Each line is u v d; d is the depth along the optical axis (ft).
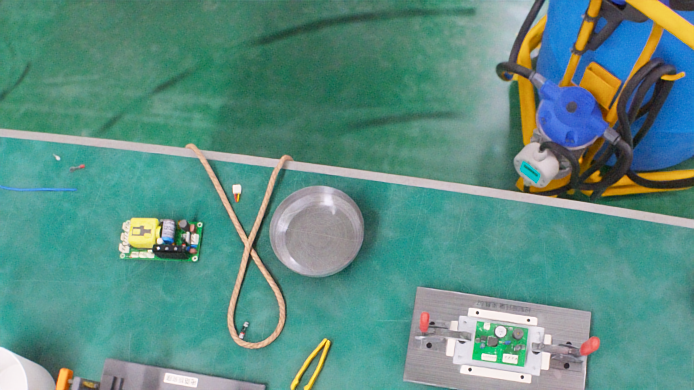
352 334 2.395
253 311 2.417
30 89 5.655
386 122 5.531
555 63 4.524
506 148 5.471
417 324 2.354
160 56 5.724
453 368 2.320
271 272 2.455
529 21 4.800
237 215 2.515
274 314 2.414
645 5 2.402
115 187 2.548
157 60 5.713
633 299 2.427
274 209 2.520
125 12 5.860
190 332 2.397
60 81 5.672
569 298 2.428
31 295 2.434
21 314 2.414
